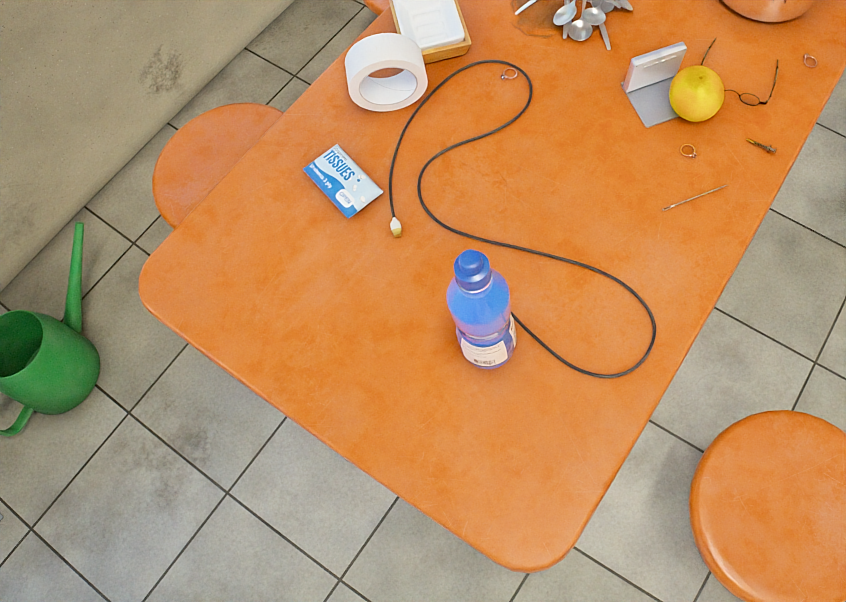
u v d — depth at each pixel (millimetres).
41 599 1439
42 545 1492
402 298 969
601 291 974
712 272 987
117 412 1636
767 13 1165
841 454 1163
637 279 982
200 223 1021
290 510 1540
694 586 1470
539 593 1465
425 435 884
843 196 1911
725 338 1728
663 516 1538
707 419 1637
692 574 1482
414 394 908
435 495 850
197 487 1559
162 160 1431
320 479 1572
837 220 1877
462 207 1034
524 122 1102
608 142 1085
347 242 1008
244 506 1542
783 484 1144
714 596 1460
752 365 1696
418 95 1100
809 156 1970
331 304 965
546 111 1112
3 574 1460
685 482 1572
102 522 1518
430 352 934
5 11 1473
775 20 1177
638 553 1503
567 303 966
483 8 1211
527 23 1195
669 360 929
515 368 925
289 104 2053
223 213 1029
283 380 915
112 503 1538
